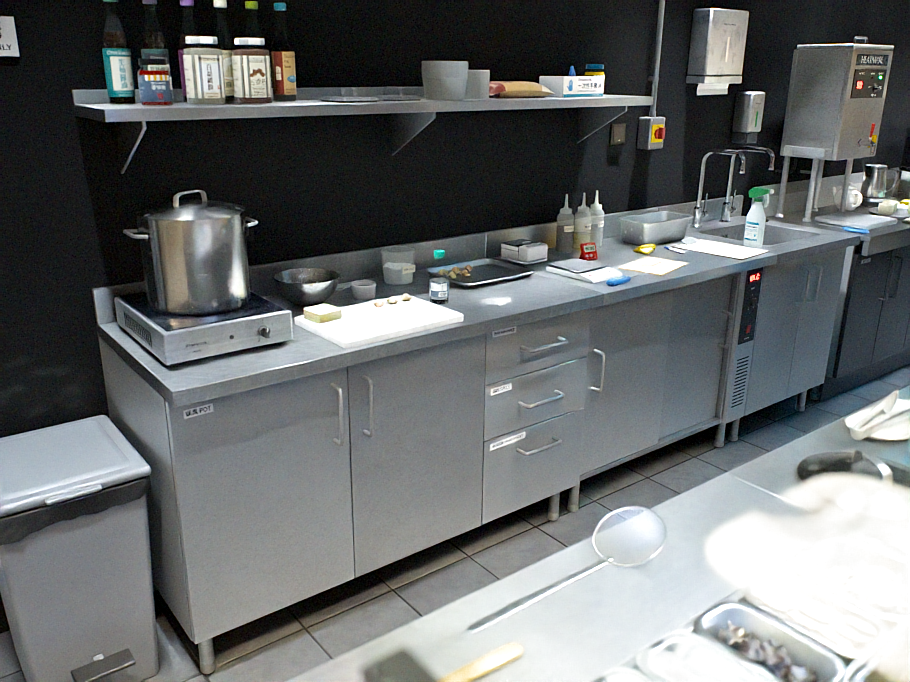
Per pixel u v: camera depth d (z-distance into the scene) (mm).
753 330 3293
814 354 3672
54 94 2039
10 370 2145
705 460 3376
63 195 2113
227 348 1983
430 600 2474
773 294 3318
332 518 2215
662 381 3041
